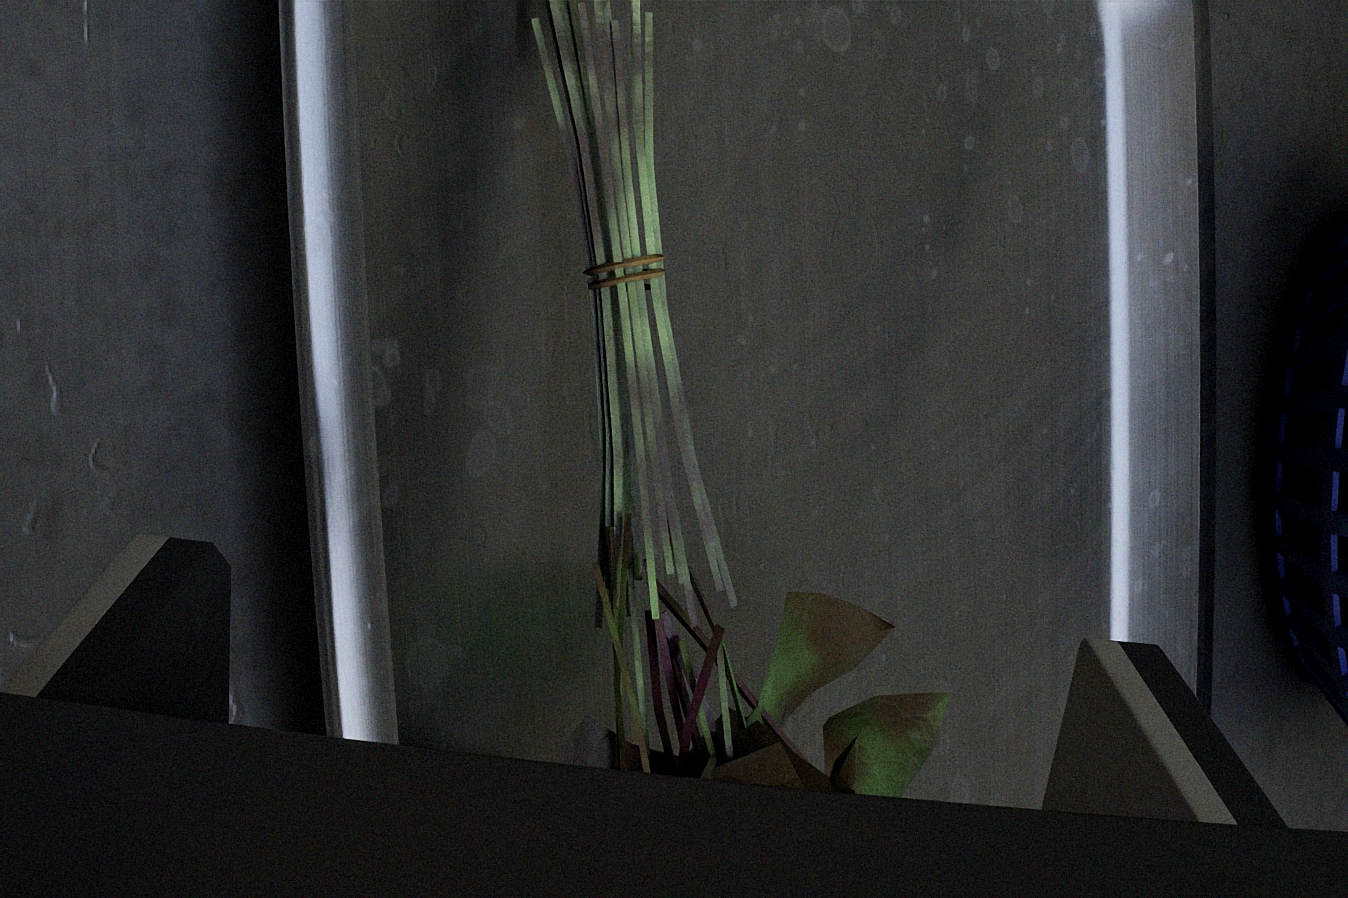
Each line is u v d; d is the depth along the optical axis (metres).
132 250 0.248
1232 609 0.516
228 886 0.090
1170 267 0.442
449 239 0.290
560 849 0.097
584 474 0.317
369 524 0.258
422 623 0.292
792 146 0.351
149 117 0.248
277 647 0.272
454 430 0.294
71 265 0.241
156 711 0.142
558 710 0.316
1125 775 0.152
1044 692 0.438
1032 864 0.101
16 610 0.238
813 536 0.365
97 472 0.247
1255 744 0.537
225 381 0.261
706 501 0.303
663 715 0.301
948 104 0.389
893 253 0.378
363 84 0.274
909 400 0.386
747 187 0.342
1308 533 0.509
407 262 0.284
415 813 0.099
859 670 0.381
